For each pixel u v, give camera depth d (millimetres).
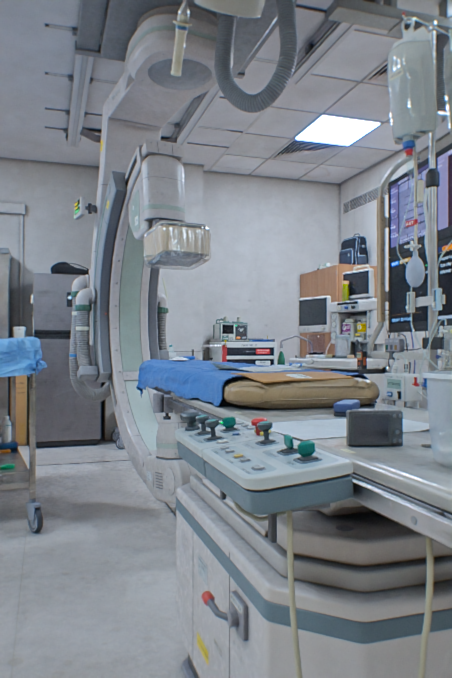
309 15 3328
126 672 1685
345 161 5971
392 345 2558
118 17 2972
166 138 5261
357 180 6420
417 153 2594
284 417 1333
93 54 3414
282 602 1016
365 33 3523
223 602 1278
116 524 3079
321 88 4277
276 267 6552
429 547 727
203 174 6300
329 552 1037
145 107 3535
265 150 5636
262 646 1048
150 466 3081
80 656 1772
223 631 1277
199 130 5109
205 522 1426
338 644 969
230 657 1228
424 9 3271
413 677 978
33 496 2964
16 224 5897
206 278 6299
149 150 3231
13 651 1800
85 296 3766
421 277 1507
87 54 3414
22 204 5869
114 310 3798
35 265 5950
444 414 768
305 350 6479
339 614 968
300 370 1974
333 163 6037
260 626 1058
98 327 3771
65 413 5400
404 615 974
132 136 3785
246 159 5910
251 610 1105
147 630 1933
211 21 2985
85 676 1665
